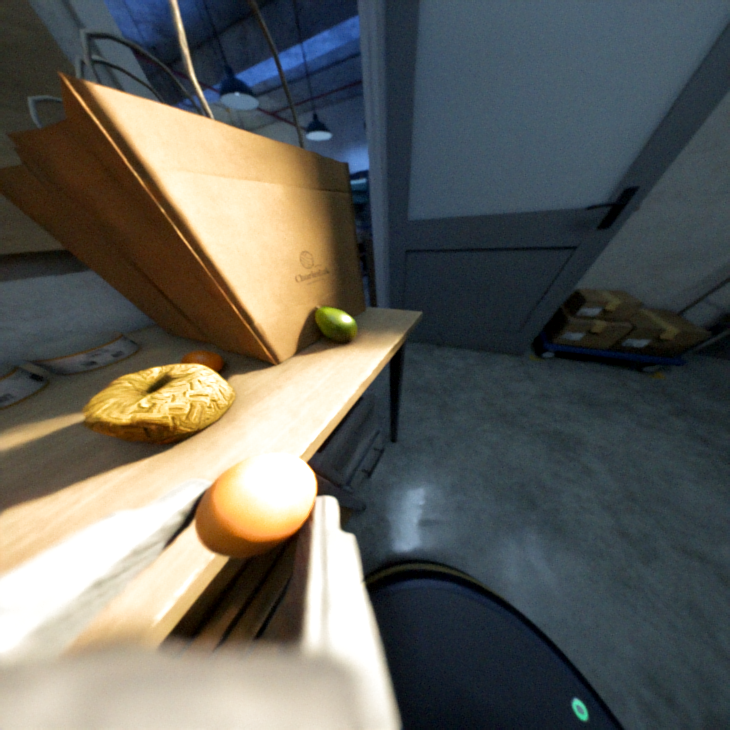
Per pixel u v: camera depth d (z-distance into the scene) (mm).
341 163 230
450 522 684
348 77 3321
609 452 851
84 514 126
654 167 696
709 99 582
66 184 149
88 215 166
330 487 315
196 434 173
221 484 67
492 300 1248
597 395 1116
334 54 2863
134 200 146
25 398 225
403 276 1313
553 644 362
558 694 321
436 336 1606
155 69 2911
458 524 679
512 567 588
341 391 207
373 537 663
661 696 422
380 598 414
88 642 85
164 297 248
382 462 870
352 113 3979
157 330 376
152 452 160
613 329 1128
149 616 90
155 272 201
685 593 531
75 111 104
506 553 614
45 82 242
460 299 1313
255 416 186
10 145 237
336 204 244
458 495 750
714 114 770
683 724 398
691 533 627
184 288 211
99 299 340
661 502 697
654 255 1104
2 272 264
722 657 454
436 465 846
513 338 1386
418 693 328
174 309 273
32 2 230
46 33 234
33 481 146
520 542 632
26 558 110
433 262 1194
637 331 1092
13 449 170
